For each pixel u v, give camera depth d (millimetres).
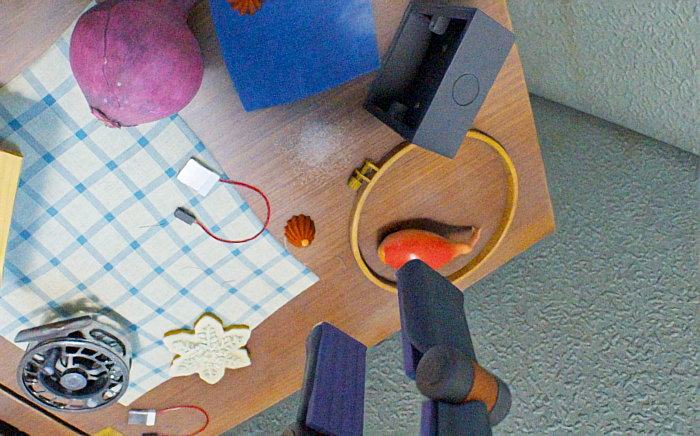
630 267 440
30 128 250
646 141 570
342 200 352
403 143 341
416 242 355
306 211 346
